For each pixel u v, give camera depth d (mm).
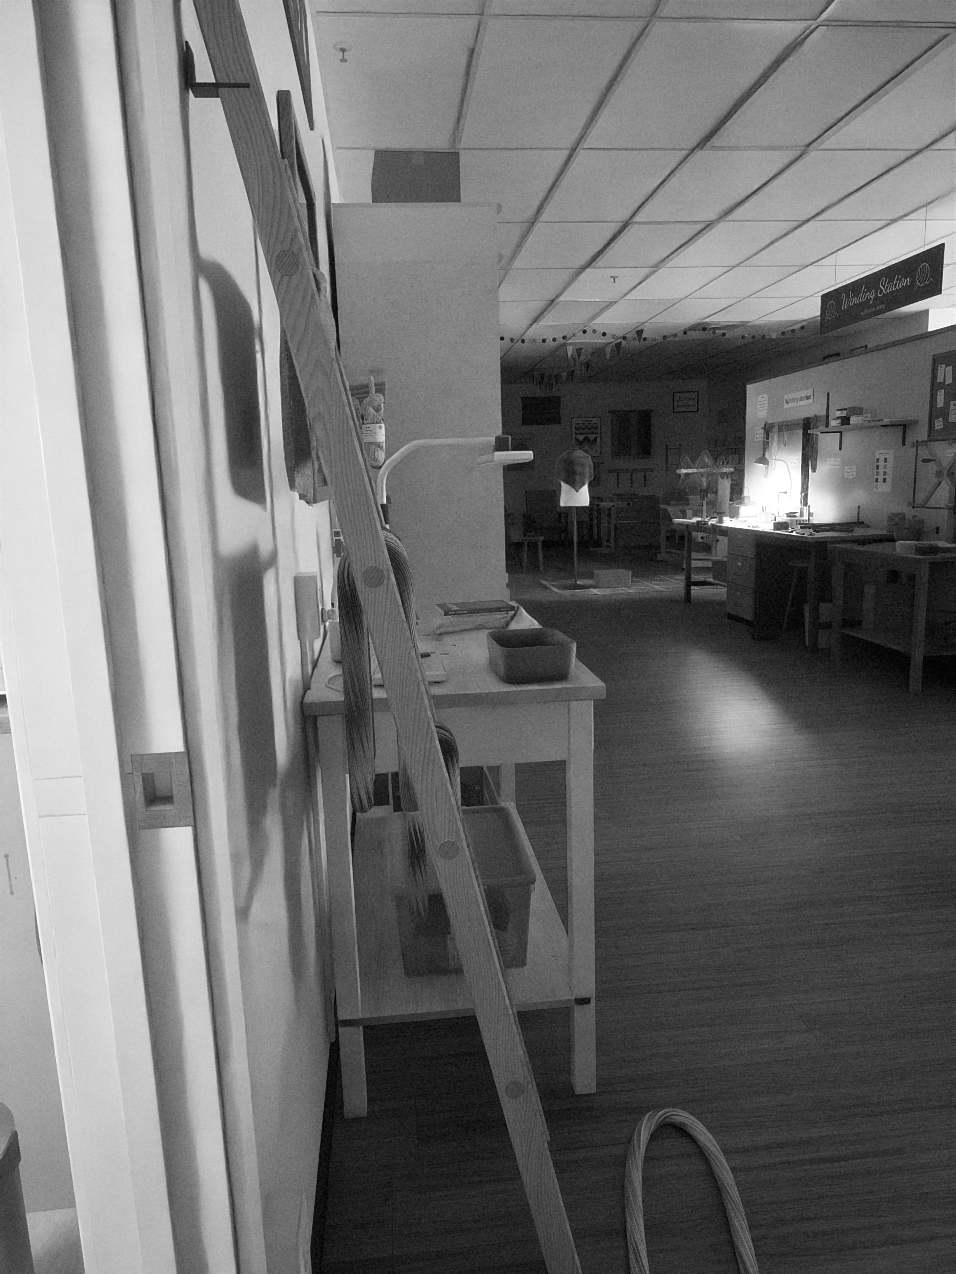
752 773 3548
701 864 2742
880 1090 1724
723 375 14441
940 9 3067
